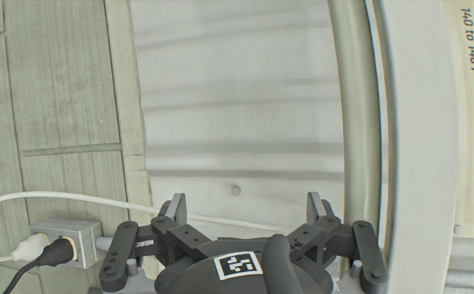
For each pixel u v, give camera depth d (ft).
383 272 0.466
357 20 0.555
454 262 0.900
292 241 0.560
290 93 1.118
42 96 1.738
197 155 1.366
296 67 1.086
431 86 0.455
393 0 0.446
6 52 1.815
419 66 0.458
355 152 0.638
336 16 0.583
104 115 1.561
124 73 1.444
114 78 1.477
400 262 0.566
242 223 1.128
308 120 1.115
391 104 0.553
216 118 1.306
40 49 1.668
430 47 0.434
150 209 1.266
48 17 1.589
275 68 1.129
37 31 1.649
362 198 0.648
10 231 2.165
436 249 0.515
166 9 1.284
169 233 0.657
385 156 0.971
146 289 0.583
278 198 1.251
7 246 2.226
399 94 0.497
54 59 1.635
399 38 0.465
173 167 1.438
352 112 0.621
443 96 0.446
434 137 0.477
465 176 0.804
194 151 1.374
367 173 0.632
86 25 1.484
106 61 1.480
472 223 0.814
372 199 0.640
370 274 0.470
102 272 0.600
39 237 1.725
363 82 0.588
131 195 1.586
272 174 1.230
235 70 1.212
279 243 0.166
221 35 1.198
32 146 1.865
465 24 0.660
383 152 0.977
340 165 1.071
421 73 0.460
